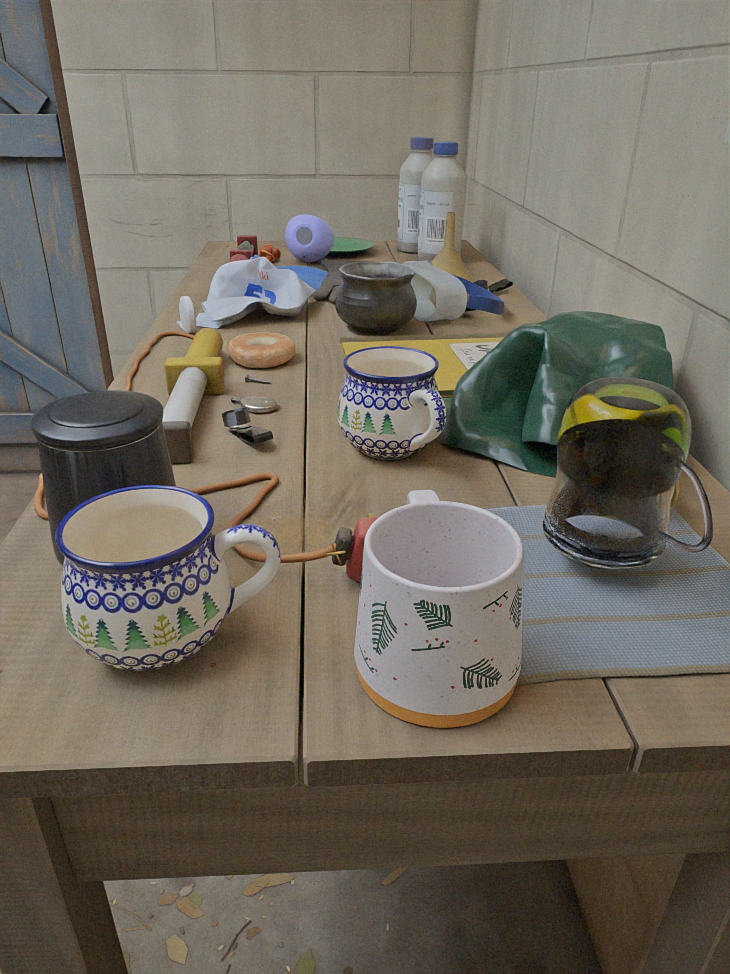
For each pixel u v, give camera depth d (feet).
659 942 2.068
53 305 6.801
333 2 5.385
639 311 2.832
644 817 1.610
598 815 1.598
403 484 2.098
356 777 1.265
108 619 1.274
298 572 1.706
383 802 1.535
